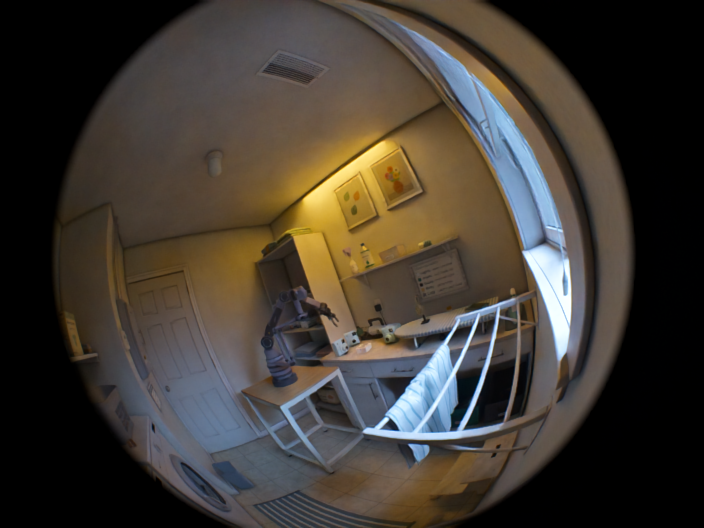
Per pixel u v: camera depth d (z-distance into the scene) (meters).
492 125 0.364
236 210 2.095
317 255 2.162
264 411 1.958
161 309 1.581
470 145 1.266
